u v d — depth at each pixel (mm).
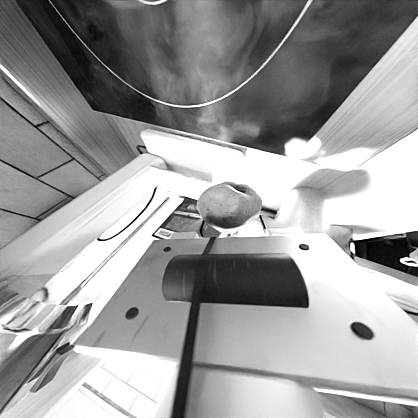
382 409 694
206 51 108
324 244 96
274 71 103
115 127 310
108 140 311
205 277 74
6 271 158
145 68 134
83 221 202
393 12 70
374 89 96
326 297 67
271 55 97
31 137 228
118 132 321
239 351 55
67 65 162
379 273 496
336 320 59
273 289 66
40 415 188
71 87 221
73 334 148
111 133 309
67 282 192
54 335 133
